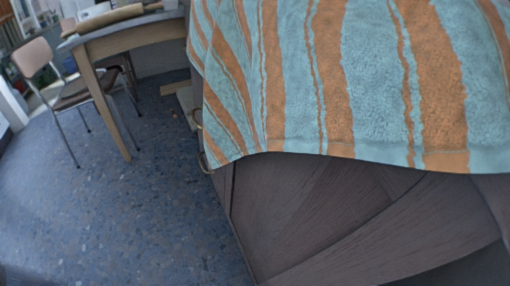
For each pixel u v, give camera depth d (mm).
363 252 133
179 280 721
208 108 312
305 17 94
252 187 404
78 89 761
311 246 233
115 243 803
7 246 737
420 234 77
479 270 84
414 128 56
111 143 1182
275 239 355
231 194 594
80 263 737
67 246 780
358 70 73
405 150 63
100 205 915
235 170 494
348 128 95
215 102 298
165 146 1140
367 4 66
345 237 155
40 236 798
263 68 155
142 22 491
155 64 1700
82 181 1008
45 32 1692
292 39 112
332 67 89
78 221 860
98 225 851
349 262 153
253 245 531
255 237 489
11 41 1350
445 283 137
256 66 163
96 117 1388
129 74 1236
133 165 1062
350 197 147
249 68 219
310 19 91
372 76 67
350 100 86
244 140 326
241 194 505
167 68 1779
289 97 139
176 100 1440
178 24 581
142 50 1522
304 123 131
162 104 1416
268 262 435
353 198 144
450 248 55
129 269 739
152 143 1160
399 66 53
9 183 1024
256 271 582
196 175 1012
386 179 100
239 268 748
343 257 161
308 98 121
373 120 76
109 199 936
